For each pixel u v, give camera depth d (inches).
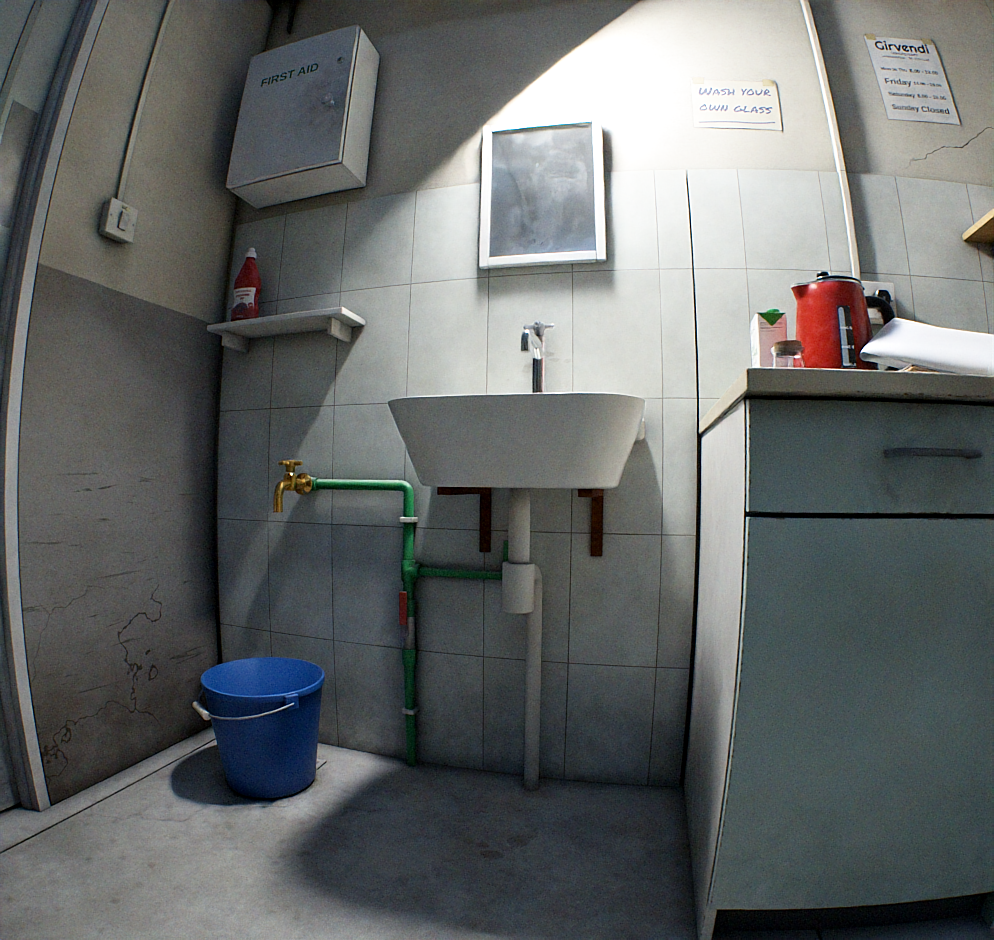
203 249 55.20
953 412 24.26
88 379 42.19
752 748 26.37
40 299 36.51
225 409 58.77
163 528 51.74
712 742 33.17
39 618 37.13
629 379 49.31
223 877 32.08
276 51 52.02
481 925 30.14
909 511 24.81
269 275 57.80
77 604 41.06
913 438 24.78
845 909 26.76
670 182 48.48
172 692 51.62
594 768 49.54
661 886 33.65
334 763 51.62
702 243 47.87
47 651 37.59
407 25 55.28
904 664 24.68
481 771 51.76
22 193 34.62
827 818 25.29
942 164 42.69
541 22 51.72
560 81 51.23
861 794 24.92
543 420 35.92
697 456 48.34
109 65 38.30
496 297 52.05
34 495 37.17
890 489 25.06
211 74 51.58
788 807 25.81
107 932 24.17
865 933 25.80
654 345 48.84
